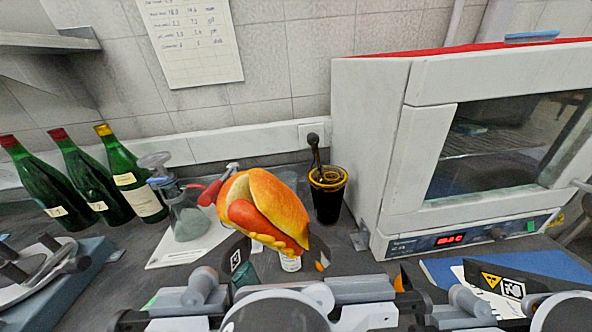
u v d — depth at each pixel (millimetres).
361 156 410
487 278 184
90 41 448
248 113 613
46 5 430
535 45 246
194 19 471
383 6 505
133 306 380
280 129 599
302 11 492
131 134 605
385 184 330
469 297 118
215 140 594
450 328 114
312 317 79
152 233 550
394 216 332
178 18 466
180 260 453
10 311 336
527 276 160
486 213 358
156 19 462
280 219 136
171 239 512
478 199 344
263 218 131
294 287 94
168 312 100
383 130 309
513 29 569
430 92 222
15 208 673
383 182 332
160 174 429
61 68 462
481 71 216
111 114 568
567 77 231
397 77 256
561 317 97
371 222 404
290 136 616
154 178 393
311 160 723
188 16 467
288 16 494
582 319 92
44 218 655
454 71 213
